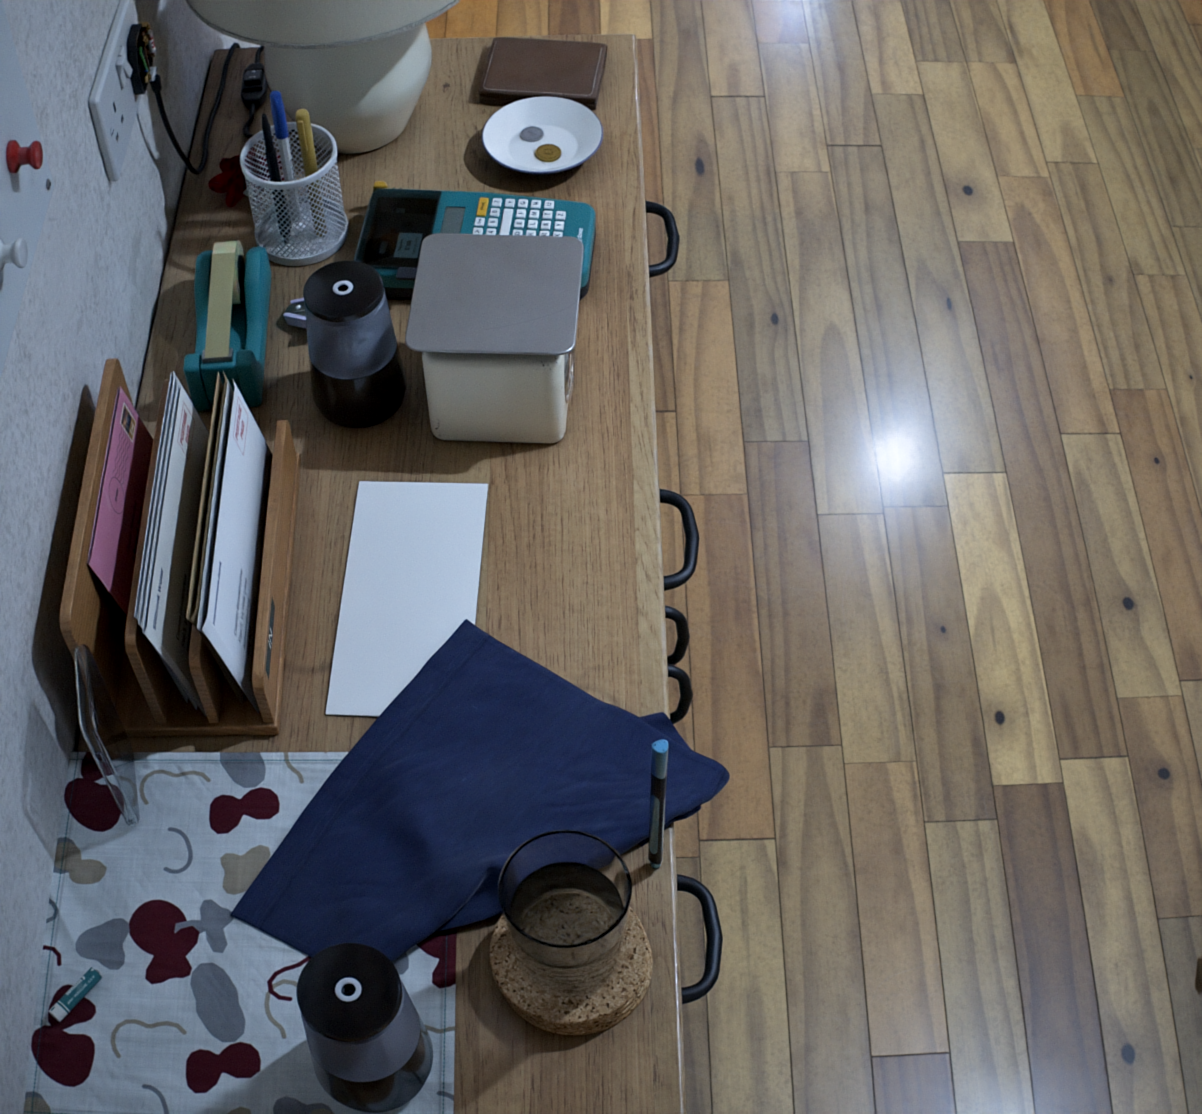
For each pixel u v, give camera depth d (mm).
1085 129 2919
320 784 1203
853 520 2416
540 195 1556
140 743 1223
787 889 2085
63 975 1114
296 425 1398
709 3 3126
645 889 1156
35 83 1135
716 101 2953
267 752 1218
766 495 2442
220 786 1202
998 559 2374
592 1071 1079
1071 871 2091
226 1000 1106
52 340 1191
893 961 2026
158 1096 1064
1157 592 2339
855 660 2280
